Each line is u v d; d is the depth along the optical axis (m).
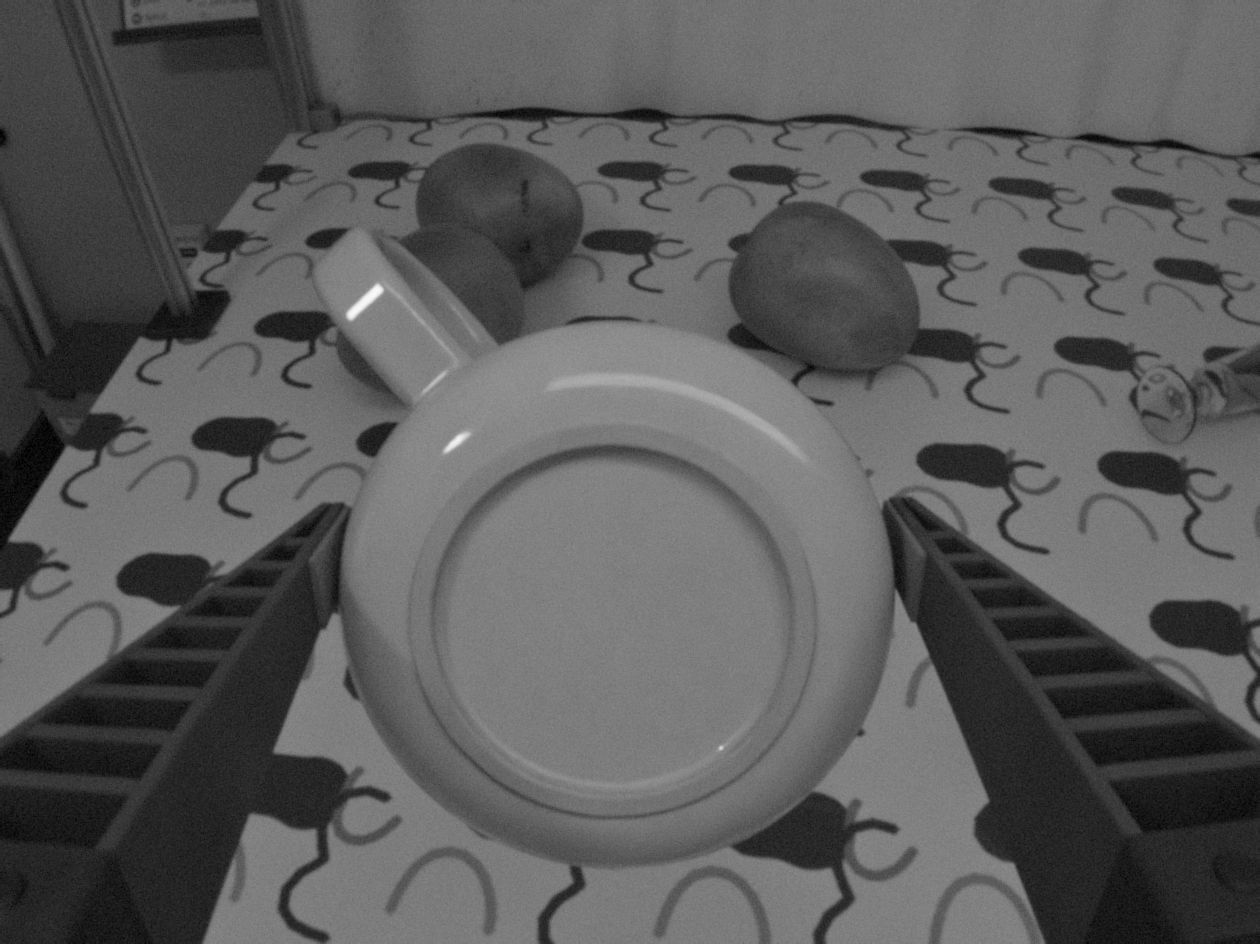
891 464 0.668
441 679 0.128
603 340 0.129
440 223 0.765
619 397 0.125
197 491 0.663
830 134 1.028
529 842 0.133
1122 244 0.870
